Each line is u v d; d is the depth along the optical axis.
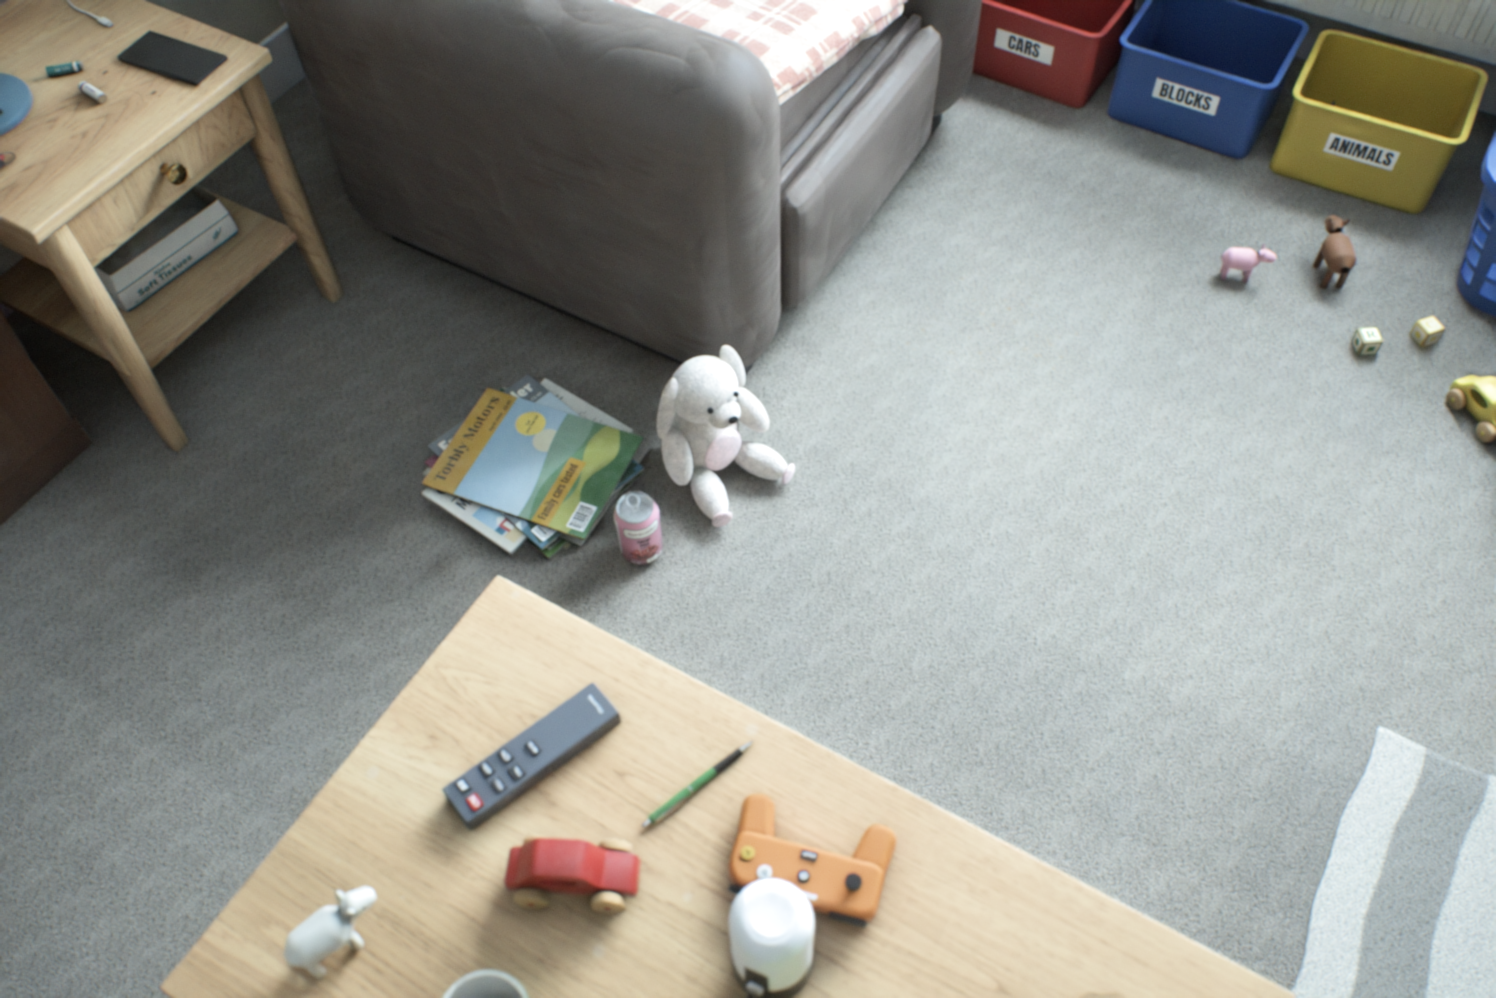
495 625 1.403
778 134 1.761
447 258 2.207
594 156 1.788
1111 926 1.195
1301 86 2.298
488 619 1.408
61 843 1.711
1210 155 2.451
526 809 1.278
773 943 1.065
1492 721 1.756
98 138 1.785
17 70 1.882
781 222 1.984
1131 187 2.405
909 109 2.177
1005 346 2.181
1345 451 2.032
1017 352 2.173
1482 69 2.445
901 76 2.131
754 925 1.074
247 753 1.780
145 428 2.128
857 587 1.910
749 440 2.078
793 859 1.206
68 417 2.038
